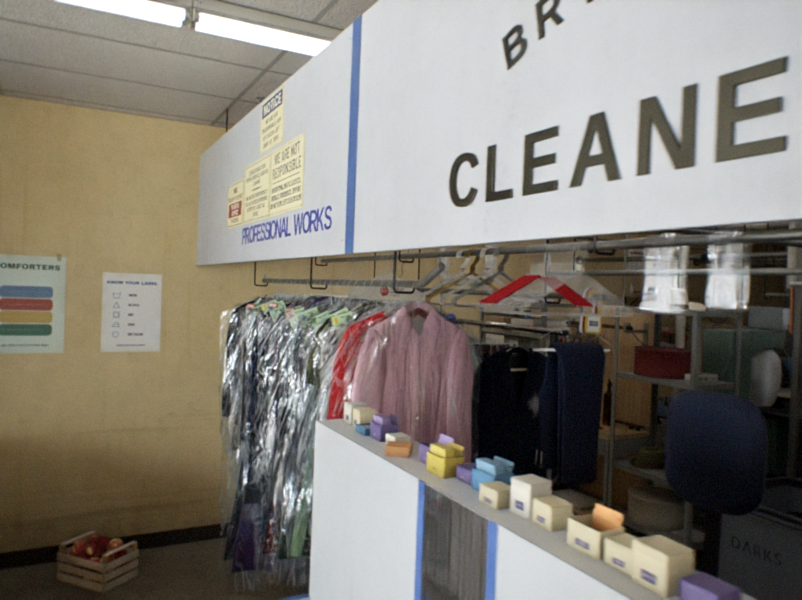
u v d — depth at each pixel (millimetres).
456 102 1529
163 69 3283
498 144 1376
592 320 2434
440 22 1605
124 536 4266
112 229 4176
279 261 4697
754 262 6197
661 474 3919
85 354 4125
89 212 4110
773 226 5701
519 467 2915
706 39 935
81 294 4104
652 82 1019
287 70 3231
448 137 1557
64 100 3937
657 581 858
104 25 2741
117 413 4224
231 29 2484
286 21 2570
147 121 4253
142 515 4315
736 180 887
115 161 4171
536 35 1274
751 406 2223
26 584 3764
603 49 1114
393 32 1835
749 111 864
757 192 860
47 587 3738
